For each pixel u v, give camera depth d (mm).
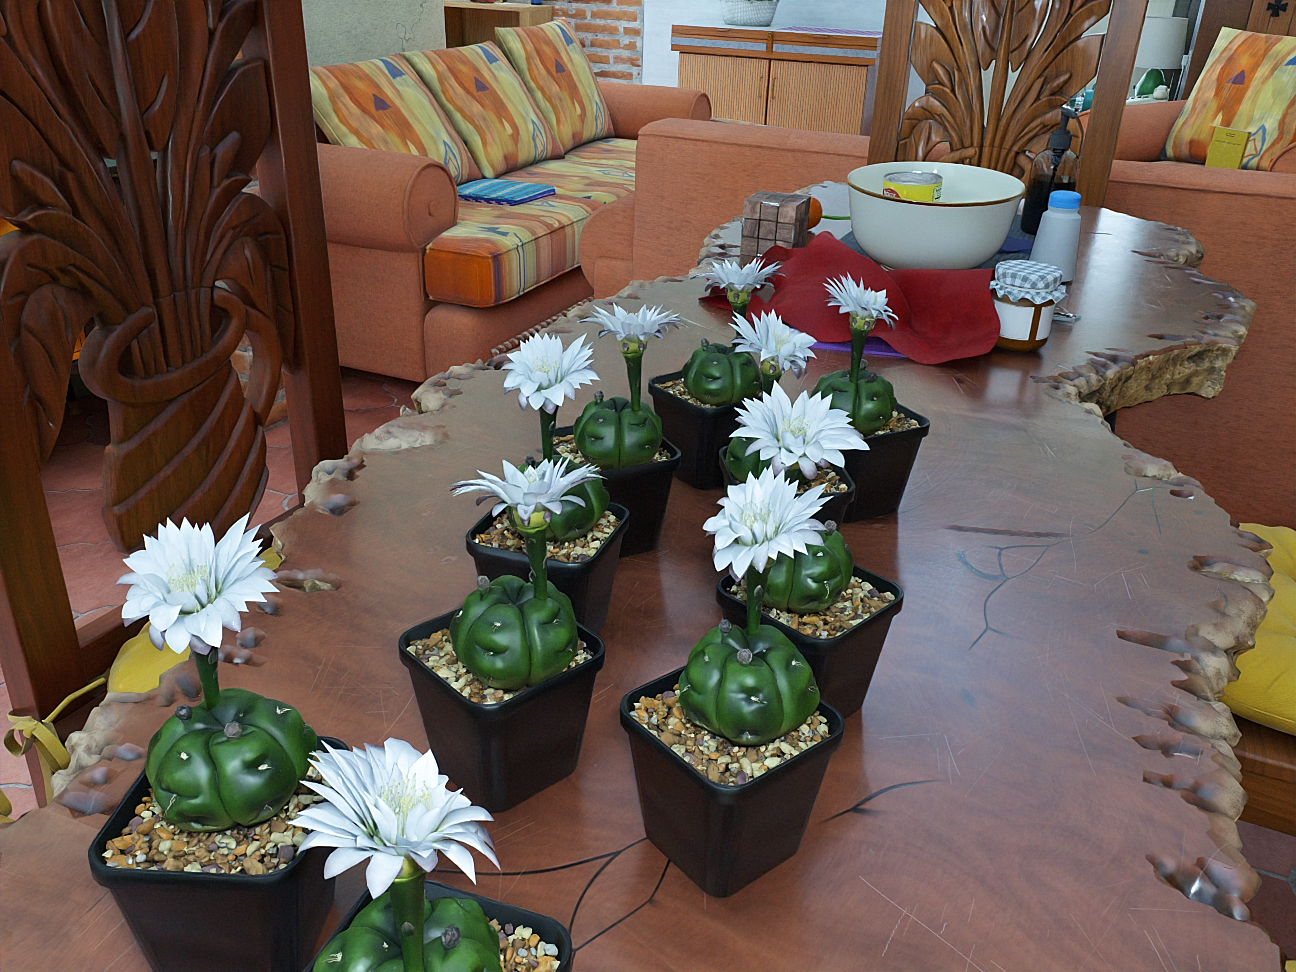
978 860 523
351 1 3633
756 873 502
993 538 812
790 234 1503
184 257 1114
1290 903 1532
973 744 599
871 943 477
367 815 303
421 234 2859
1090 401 1157
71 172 985
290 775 430
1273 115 3986
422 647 542
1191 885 525
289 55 1170
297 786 446
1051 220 1429
